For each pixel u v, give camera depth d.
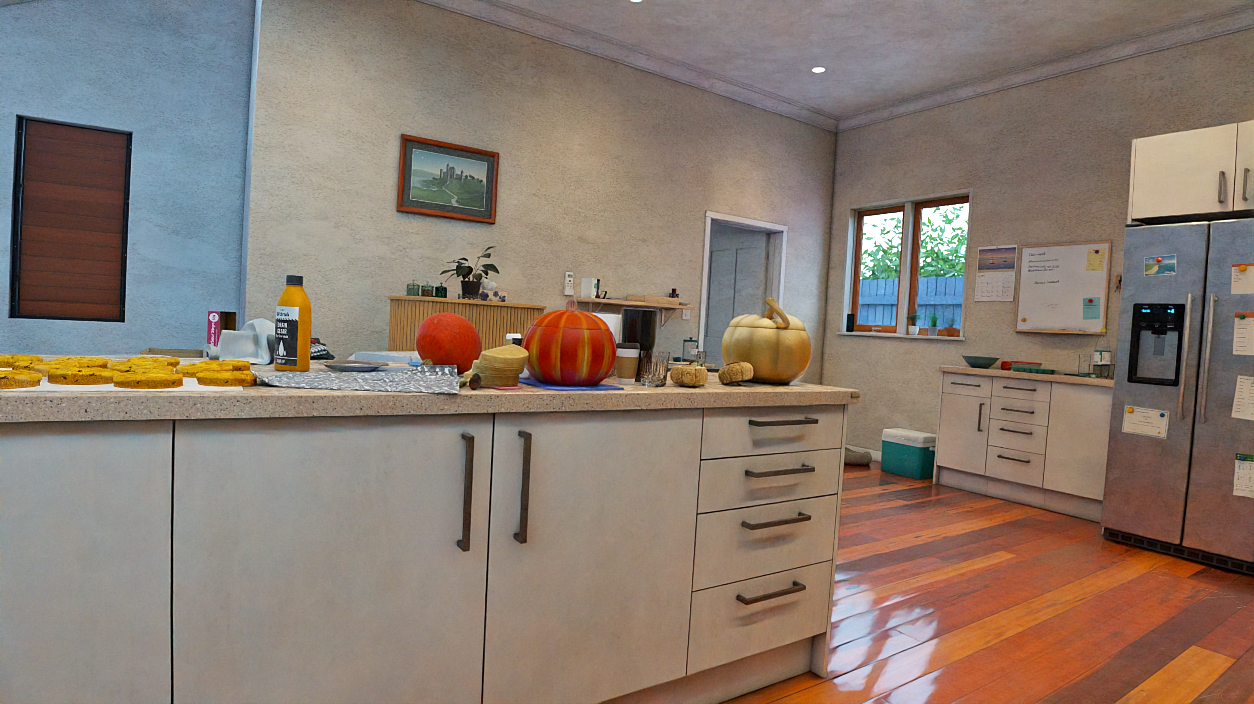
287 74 3.621
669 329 5.193
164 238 4.139
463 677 1.334
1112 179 4.178
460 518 1.311
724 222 5.505
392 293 4.019
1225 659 2.158
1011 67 4.623
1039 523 3.863
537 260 4.536
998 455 4.402
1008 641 2.267
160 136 4.088
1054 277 4.466
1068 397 4.064
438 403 1.252
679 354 5.264
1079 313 4.325
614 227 4.858
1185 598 2.721
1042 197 4.554
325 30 3.711
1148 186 3.521
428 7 4.019
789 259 5.878
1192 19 3.710
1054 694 1.915
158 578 1.034
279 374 1.392
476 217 4.257
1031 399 4.256
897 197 5.557
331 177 3.785
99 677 0.995
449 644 1.314
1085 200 4.315
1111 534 3.547
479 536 1.336
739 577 1.746
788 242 5.859
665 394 1.547
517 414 1.365
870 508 4.043
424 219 4.096
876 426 5.677
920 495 4.456
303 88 3.671
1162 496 3.323
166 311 4.171
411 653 1.272
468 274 4.146
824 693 1.885
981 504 4.277
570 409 1.410
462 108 4.181
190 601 1.061
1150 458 3.377
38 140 3.806
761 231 5.789
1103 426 3.889
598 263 4.803
